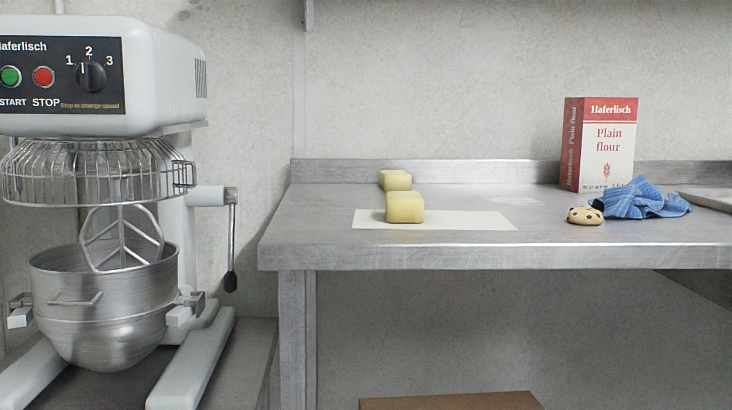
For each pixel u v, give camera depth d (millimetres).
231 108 1487
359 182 1482
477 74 1501
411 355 1618
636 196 1097
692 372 1664
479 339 1619
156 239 1232
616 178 1359
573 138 1360
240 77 1476
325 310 1585
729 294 996
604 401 1666
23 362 1132
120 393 1132
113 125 946
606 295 1615
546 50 1499
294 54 1469
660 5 1494
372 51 1480
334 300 1582
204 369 1118
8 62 916
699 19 1504
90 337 1022
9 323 1056
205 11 1446
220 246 1544
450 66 1495
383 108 1504
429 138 1522
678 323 1638
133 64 931
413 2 1465
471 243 867
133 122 948
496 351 1627
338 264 860
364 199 1243
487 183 1498
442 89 1503
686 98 1536
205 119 1489
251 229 1540
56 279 1002
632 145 1353
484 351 1625
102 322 1017
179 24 1449
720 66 1526
